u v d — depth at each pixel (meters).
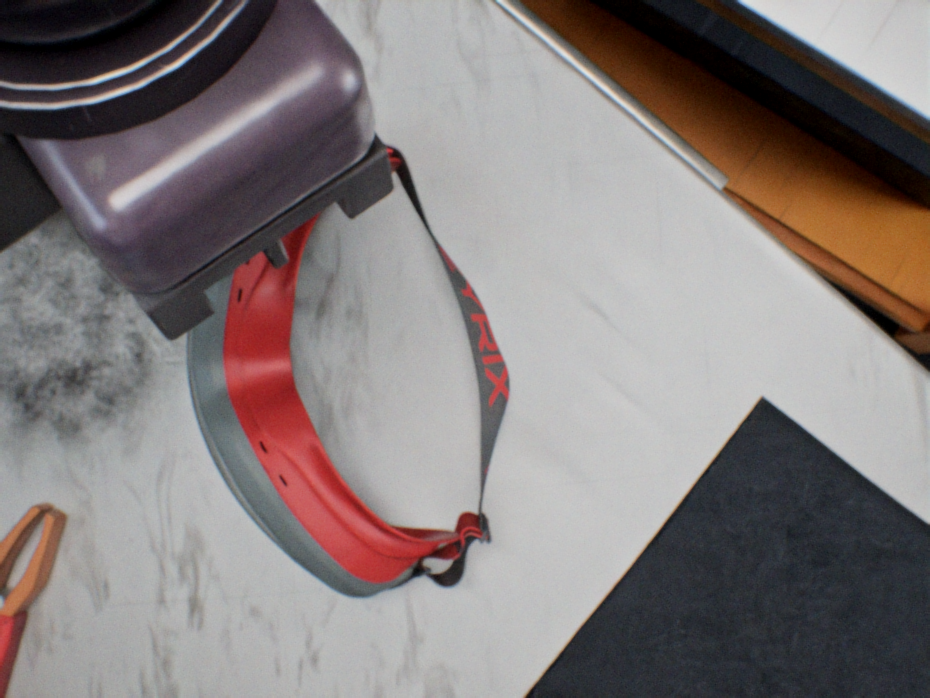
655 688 0.531
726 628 0.530
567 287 0.540
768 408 0.530
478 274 0.542
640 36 1.264
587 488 0.538
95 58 0.224
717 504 0.531
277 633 0.546
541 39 0.543
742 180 1.254
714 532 0.531
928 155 1.143
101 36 0.225
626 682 0.532
